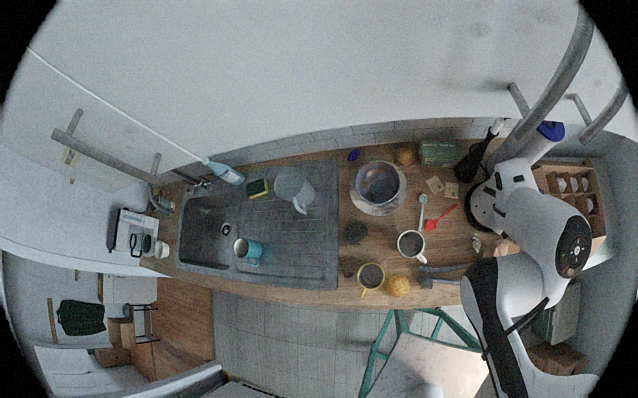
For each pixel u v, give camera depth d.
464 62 0.098
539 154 0.335
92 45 0.057
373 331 1.354
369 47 0.103
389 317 1.176
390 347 1.273
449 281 0.535
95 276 1.517
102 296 1.414
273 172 0.890
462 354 0.458
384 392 0.500
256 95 0.148
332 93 0.147
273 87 0.140
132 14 0.054
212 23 0.081
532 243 0.158
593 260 0.378
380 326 1.349
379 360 1.265
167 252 0.996
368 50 0.105
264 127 0.191
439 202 0.638
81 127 0.133
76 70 0.066
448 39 0.085
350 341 1.383
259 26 0.088
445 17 0.071
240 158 0.908
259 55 0.110
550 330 0.644
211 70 0.117
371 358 1.029
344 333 1.417
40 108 0.069
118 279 1.688
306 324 1.529
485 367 0.407
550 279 0.134
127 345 1.497
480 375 0.404
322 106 0.163
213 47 0.098
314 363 1.407
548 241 0.129
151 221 1.055
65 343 0.776
